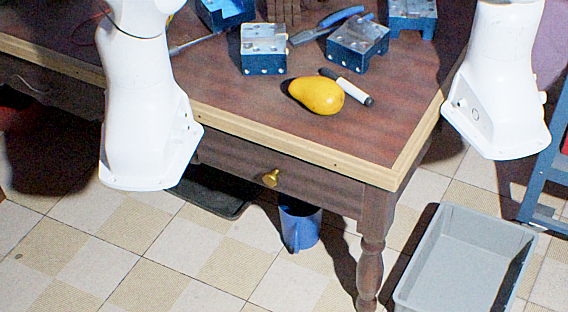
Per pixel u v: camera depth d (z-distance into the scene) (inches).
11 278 69.17
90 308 67.25
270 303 67.85
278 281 69.38
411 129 52.69
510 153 50.76
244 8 58.29
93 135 81.02
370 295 63.97
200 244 71.95
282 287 68.96
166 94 47.83
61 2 61.50
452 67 56.98
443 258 71.15
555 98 78.66
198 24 59.91
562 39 73.11
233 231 73.00
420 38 59.18
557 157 63.30
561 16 71.32
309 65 56.91
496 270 70.36
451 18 60.87
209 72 56.24
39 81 62.17
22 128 78.99
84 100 61.25
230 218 72.25
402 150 51.36
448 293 68.66
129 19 41.52
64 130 81.44
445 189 76.82
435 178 77.76
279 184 56.94
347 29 55.84
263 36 54.99
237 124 52.87
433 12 57.89
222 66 56.70
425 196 76.19
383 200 52.96
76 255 70.92
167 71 47.24
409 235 72.99
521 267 65.92
